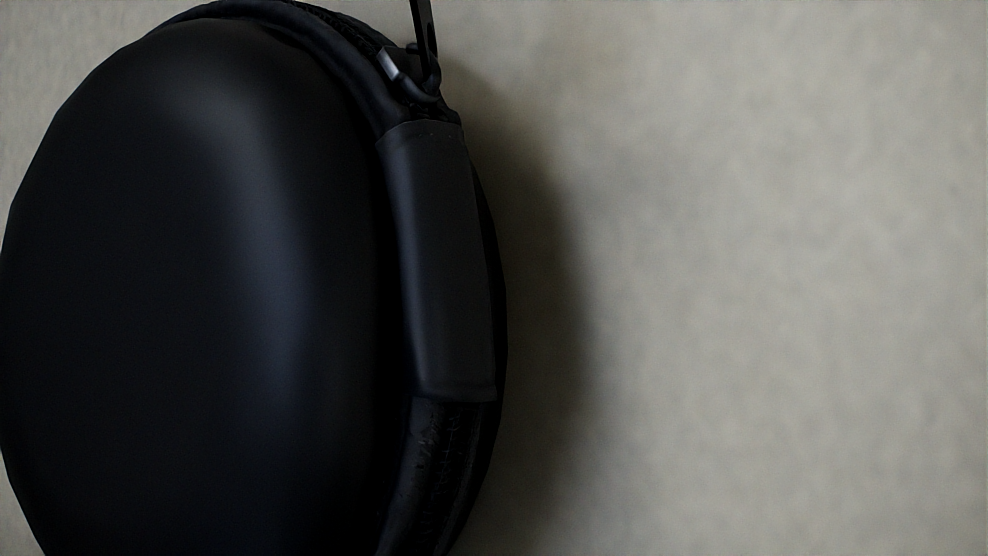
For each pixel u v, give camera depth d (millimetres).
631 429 195
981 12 166
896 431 171
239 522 188
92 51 273
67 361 209
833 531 176
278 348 185
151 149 199
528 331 206
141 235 199
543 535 203
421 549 191
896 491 171
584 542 199
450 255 188
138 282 199
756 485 183
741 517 184
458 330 186
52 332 211
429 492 188
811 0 180
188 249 193
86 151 208
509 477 207
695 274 189
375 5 227
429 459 187
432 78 193
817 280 178
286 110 191
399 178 189
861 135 175
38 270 214
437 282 187
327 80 195
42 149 218
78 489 206
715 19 188
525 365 206
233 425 187
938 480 167
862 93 175
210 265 190
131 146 202
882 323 173
